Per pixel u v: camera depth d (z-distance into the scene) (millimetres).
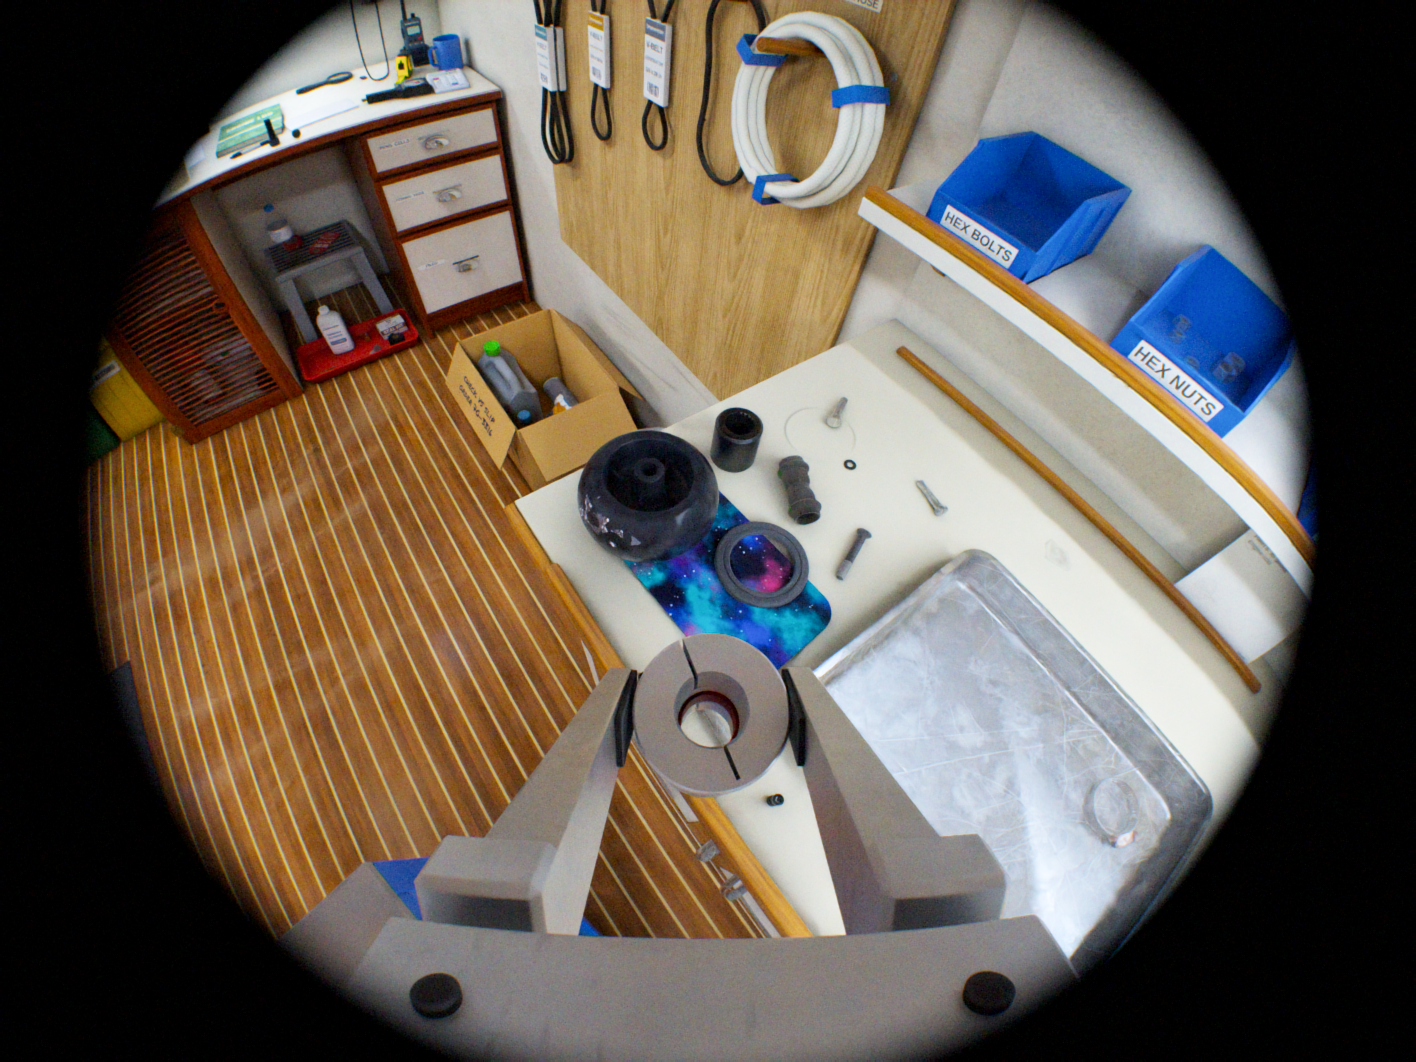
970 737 429
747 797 394
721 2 670
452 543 1463
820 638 468
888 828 87
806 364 659
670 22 765
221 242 1349
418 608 1354
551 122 1200
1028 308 415
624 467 490
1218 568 483
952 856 74
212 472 1513
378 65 1495
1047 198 483
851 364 666
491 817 1112
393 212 1475
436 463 1602
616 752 140
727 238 928
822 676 413
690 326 1173
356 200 1810
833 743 119
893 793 98
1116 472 566
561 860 85
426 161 1422
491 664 1296
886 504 553
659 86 839
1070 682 453
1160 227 418
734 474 558
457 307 1906
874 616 484
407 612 1345
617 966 58
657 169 991
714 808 371
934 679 455
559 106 1167
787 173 697
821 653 461
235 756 1104
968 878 69
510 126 1475
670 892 1065
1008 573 474
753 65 612
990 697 449
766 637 461
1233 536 479
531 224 1707
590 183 1228
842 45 530
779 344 952
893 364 674
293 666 1237
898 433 609
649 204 1073
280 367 1588
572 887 91
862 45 525
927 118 557
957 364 680
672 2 725
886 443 599
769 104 706
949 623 485
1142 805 401
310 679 1226
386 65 1493
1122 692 418
